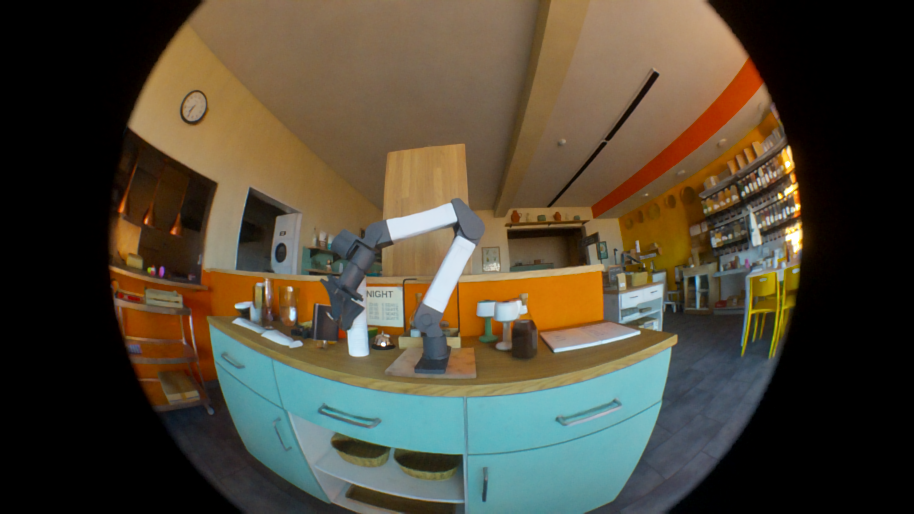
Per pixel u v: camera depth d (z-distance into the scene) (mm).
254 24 484
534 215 5563
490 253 5439
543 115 1954
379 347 594
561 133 2534
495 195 4763
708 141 1263
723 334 840
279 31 723
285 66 1129
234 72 822
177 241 1725
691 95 1022
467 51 1416
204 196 2410
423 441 337
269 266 4659
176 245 1689
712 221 1785
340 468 365
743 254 1029
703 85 737
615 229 5258
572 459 281
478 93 1951
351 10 831
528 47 1314
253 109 1333
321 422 354
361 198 4325
